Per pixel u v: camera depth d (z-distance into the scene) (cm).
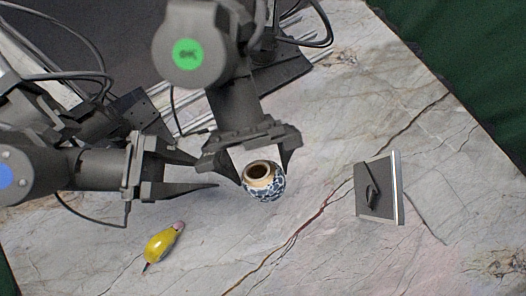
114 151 27.3
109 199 56.5
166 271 52.8
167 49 17.4
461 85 60.2
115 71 152.5
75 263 53.1
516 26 42.8
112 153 26.9
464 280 51.7
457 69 58.8
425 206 53.7
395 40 66.2
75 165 25.5
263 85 60.2
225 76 19.7
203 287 52.0
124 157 25.3
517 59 45.4
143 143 25.0
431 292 51.3
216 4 16.5
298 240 54.2
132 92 60.1
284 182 35.1
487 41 48.7
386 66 64.2
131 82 150.5
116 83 150.5
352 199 56.2
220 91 24.6
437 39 59.2
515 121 54.4
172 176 57.7
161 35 17.1
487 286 51.3
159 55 17.6
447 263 52.6
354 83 63.1
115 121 46.7
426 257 53.0
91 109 41.2
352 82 63.2
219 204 56.1
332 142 59.4
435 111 61.2
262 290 51.8
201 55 17.4
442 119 60.6
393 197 38.8
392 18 66.0
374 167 46.8
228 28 20.5
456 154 57.0
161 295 51.6
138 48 158.5
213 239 54.3
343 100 62.0
